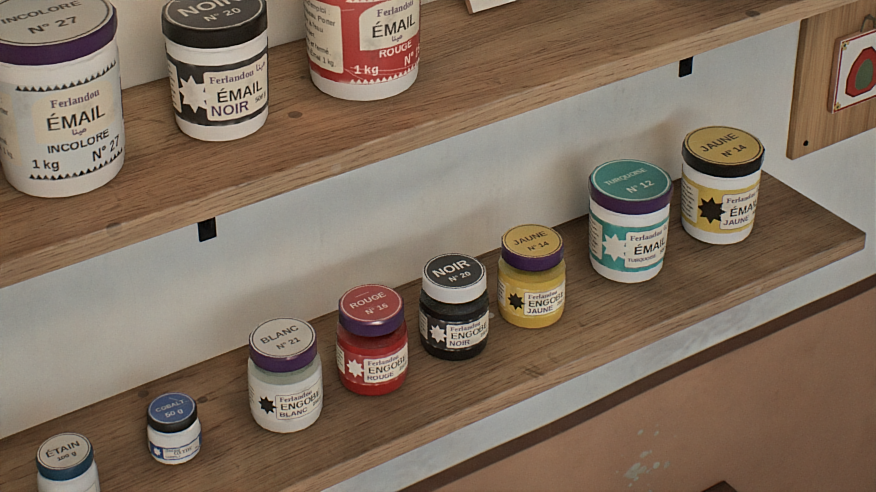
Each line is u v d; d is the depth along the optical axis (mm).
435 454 1721
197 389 1448
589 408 1841
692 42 1399
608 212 1558
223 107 1221
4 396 1378
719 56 1736
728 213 1625
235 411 1418
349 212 1520
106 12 1154
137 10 1307
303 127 1258
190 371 1472
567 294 1573
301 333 1386
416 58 1310
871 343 2129
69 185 1160
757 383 2014
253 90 1229
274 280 1500
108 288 1396
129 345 1433
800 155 1864
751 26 1435
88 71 1130
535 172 1643
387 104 1291
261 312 1506
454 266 1476
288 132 1251
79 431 1398
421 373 1462
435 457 1723
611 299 1563
